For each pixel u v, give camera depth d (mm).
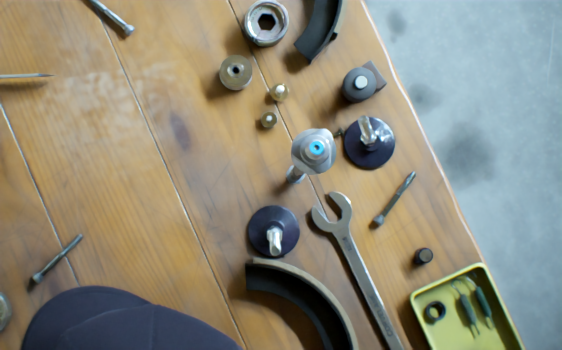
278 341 1182
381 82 1183
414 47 2077
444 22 2082
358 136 1197
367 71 1169
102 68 1212
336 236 1187
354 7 1220
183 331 1134
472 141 2060
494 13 2084
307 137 917
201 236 1194
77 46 1214
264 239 1185
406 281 1189
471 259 1192
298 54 1214
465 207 2047
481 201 2048
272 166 1202
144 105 1208
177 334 1132
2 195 1197
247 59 1192
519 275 2035
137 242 1192
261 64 1213
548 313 2028
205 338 1135
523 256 2038
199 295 1187
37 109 1207
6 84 1209
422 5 2085
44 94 1208
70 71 1211
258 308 1186
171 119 1206
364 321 1185
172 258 1191
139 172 1200
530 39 2080
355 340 1151
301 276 1158
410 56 2075
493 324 1176
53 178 1199
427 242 1194
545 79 2072
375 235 1194
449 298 1185
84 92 1209
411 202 1198
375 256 1192
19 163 1201
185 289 1188
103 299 1179
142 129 1205
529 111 2066
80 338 1133
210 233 1194
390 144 1198
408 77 2071
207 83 1211
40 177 1199
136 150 1203
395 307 1186
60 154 1202
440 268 1191
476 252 1193
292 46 1215
